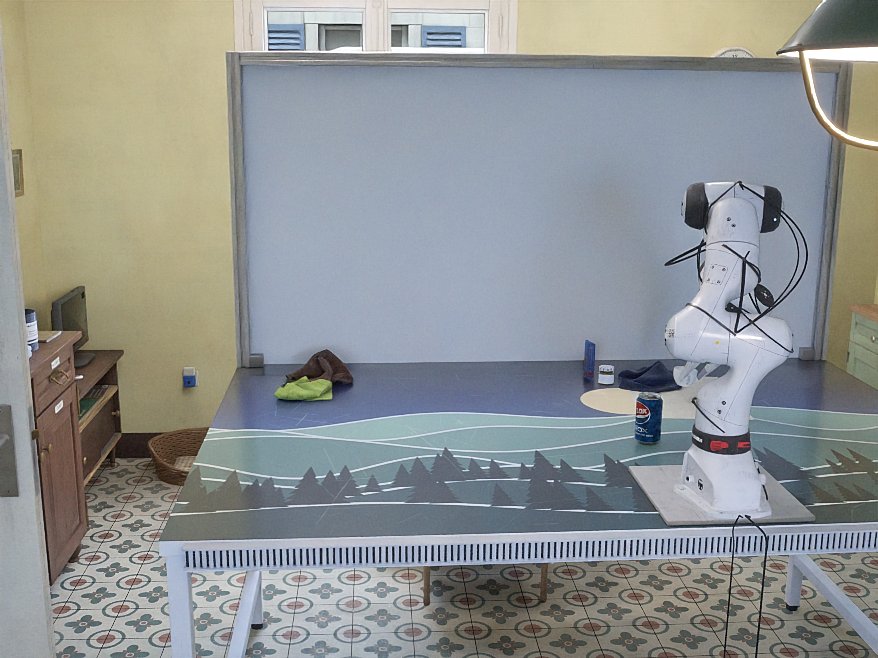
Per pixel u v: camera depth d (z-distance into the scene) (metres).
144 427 4.859
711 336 2.037
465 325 3.202
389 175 3.077
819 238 3.229
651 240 3.187
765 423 2.637
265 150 3.031
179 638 1.970
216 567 1.899
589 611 3.467
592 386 2.964
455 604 3.509
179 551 1.918
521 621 3.398
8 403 1.999
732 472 2.039
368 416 2.671
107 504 4.333
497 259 3.162
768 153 3.153
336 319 3.165
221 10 4.453
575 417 2.676
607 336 3.247
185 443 4.817
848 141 0.719
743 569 3.782
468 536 1.954
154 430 4.865
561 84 3.056
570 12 4.556
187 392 4.834
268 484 2.198
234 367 4.822
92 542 3.962
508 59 2.996
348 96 3.015
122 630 3.311
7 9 4.188
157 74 4.496
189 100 4.531
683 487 2.145
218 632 3.308
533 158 3.100
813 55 0.842
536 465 2.325
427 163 3.078
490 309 3.196
